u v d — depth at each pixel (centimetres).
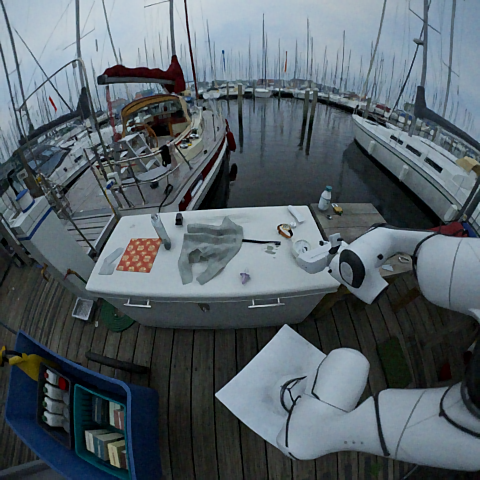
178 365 89.9
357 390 20.5
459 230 69.6
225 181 446.1
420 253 20.7
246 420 40.0
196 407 72.1
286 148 625.5
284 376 50.5
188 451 49.4
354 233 86.0
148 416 41.3
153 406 48.0
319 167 511.4
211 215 97.1
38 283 116.5
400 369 72.8
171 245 82.1
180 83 475.6
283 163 524.3
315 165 520.9
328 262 55.3
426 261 18.3
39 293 108.5
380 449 6.4
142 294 64.2
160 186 239.2
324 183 441.0
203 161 294.0
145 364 87.7
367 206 103.0
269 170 488.2
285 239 84.0
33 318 86.8
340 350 28.2
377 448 6.8
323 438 13.7
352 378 22.0
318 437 14.3
